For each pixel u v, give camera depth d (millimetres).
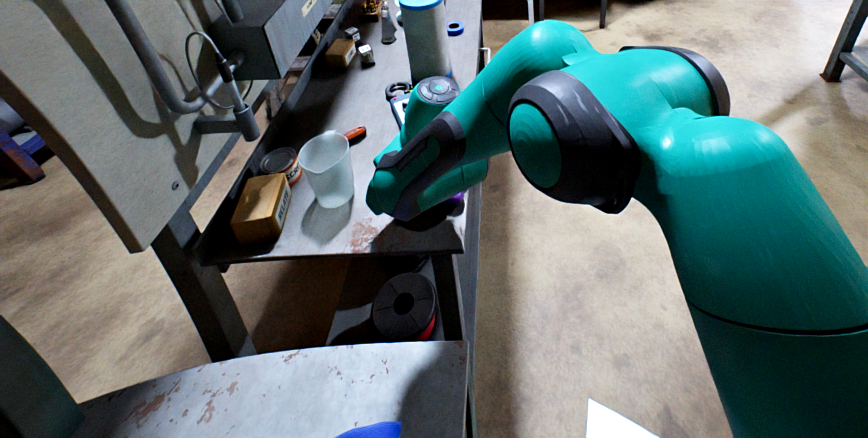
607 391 1406
